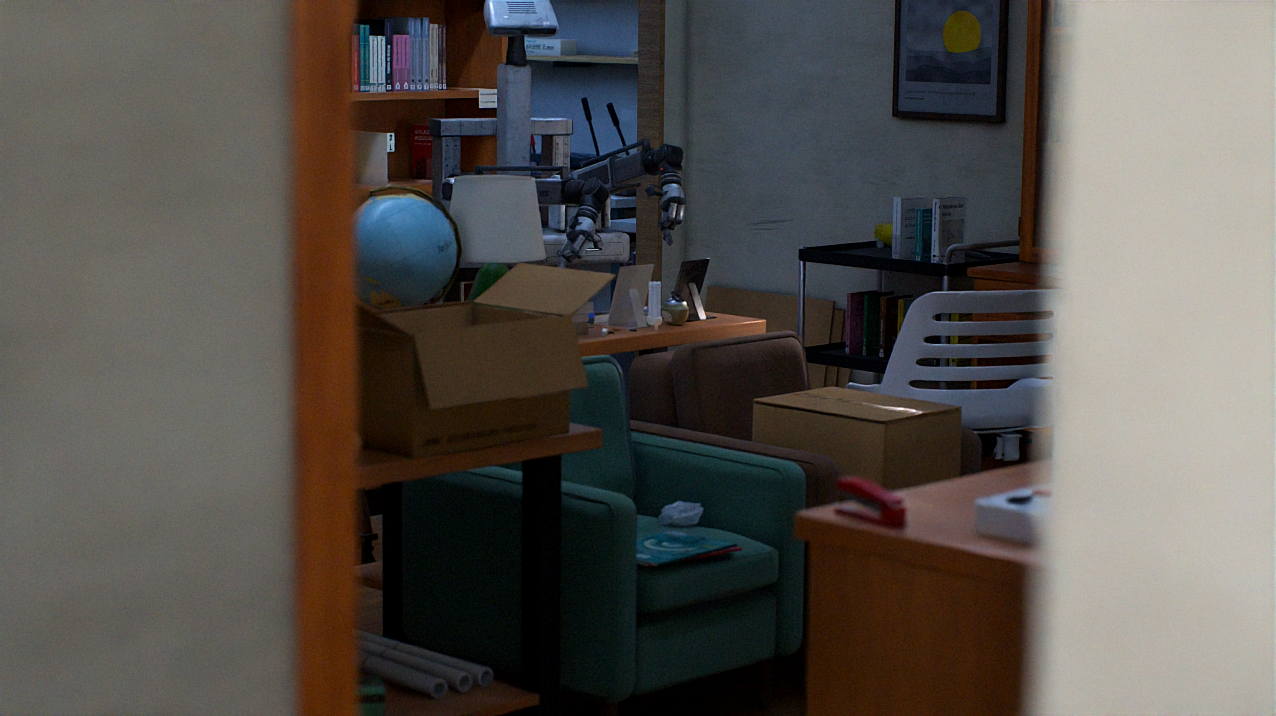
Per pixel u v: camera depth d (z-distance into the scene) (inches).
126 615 78.16
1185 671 37.13
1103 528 37.96
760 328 260.64
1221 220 35.91
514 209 235.57
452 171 283.48
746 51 345.28
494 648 217.41
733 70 347.43
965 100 317.50
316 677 83.39
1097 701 38.36
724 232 351.79
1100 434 37.82
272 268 80.72
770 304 345.41
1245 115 35.46
